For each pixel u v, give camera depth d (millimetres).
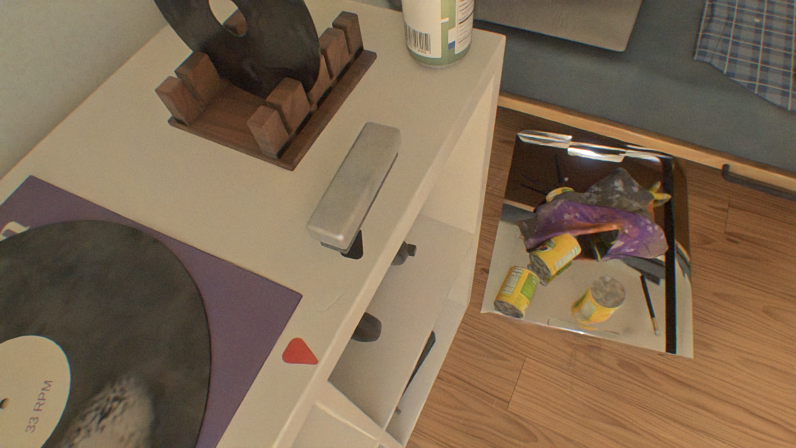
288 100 366
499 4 979
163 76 473
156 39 510
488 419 970
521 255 1162
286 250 348
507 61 1047
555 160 1301
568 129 1365
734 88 876
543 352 1032
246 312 320
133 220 374
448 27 390
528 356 1031
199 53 406
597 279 1005
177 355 306
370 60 442
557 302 1088
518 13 964
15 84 456
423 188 373
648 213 1139
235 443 279
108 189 398
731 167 988
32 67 465
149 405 290
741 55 916
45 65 476
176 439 278
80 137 437
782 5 987
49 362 312
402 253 698
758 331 1007
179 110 398
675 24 989
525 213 1225
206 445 276
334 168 385
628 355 1010
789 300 1035
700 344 1006
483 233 1207
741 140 921
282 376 298
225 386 294
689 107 920
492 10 983
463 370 1029
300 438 623
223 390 293
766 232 1130
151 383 298
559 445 930
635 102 971
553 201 1159
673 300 1063
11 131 468
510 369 1020
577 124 1098
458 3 373
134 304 330
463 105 409
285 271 338
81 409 293
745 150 938
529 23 960
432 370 1006
